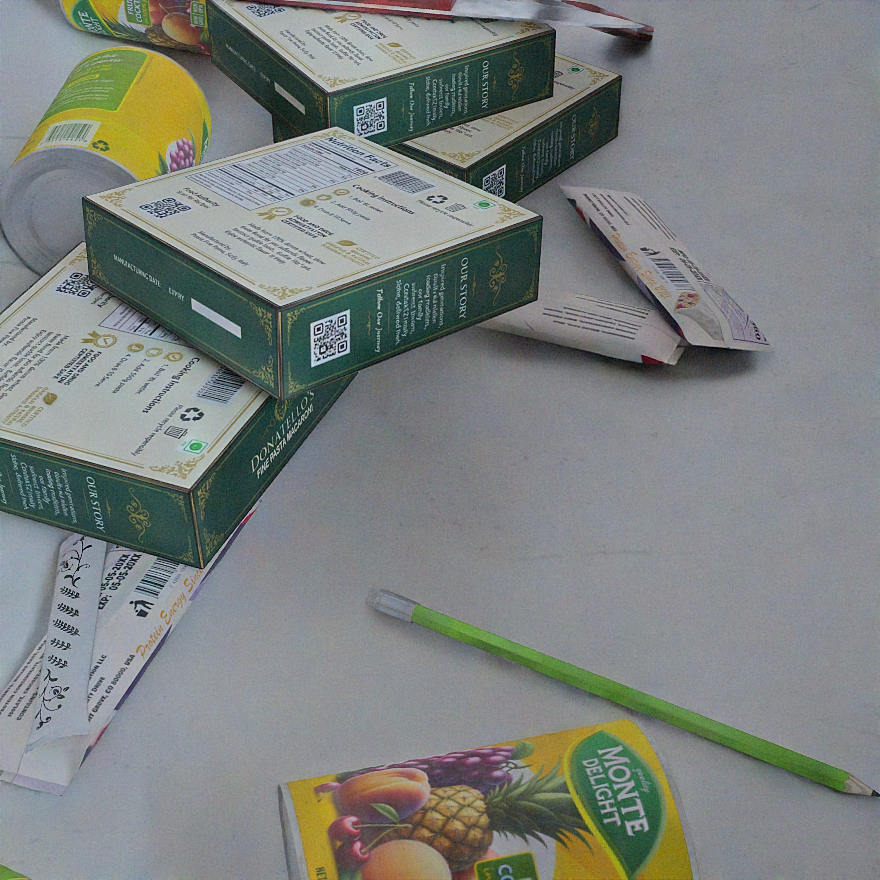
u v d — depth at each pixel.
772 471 0.631
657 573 0.588
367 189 0.639
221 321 0.576
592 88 0.811
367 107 0.743
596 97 0.811
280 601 0.578
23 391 0.593
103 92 0.723
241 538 0.604
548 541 0.602
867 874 0.483
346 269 0.574
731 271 0.743
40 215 0.706
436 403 0.668
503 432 0.653
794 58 0.905
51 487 0.574
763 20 0.943
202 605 0.576
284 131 0.818
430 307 0.597
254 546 0.601
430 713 0.537
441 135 0.772
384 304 0.580
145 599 0.558
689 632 0.565
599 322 0.685
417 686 0.546
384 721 0.534
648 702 0.529
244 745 0.526
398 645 0.561
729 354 0.693
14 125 0.843
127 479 0.554
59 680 0.514
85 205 0.625
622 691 0.533
